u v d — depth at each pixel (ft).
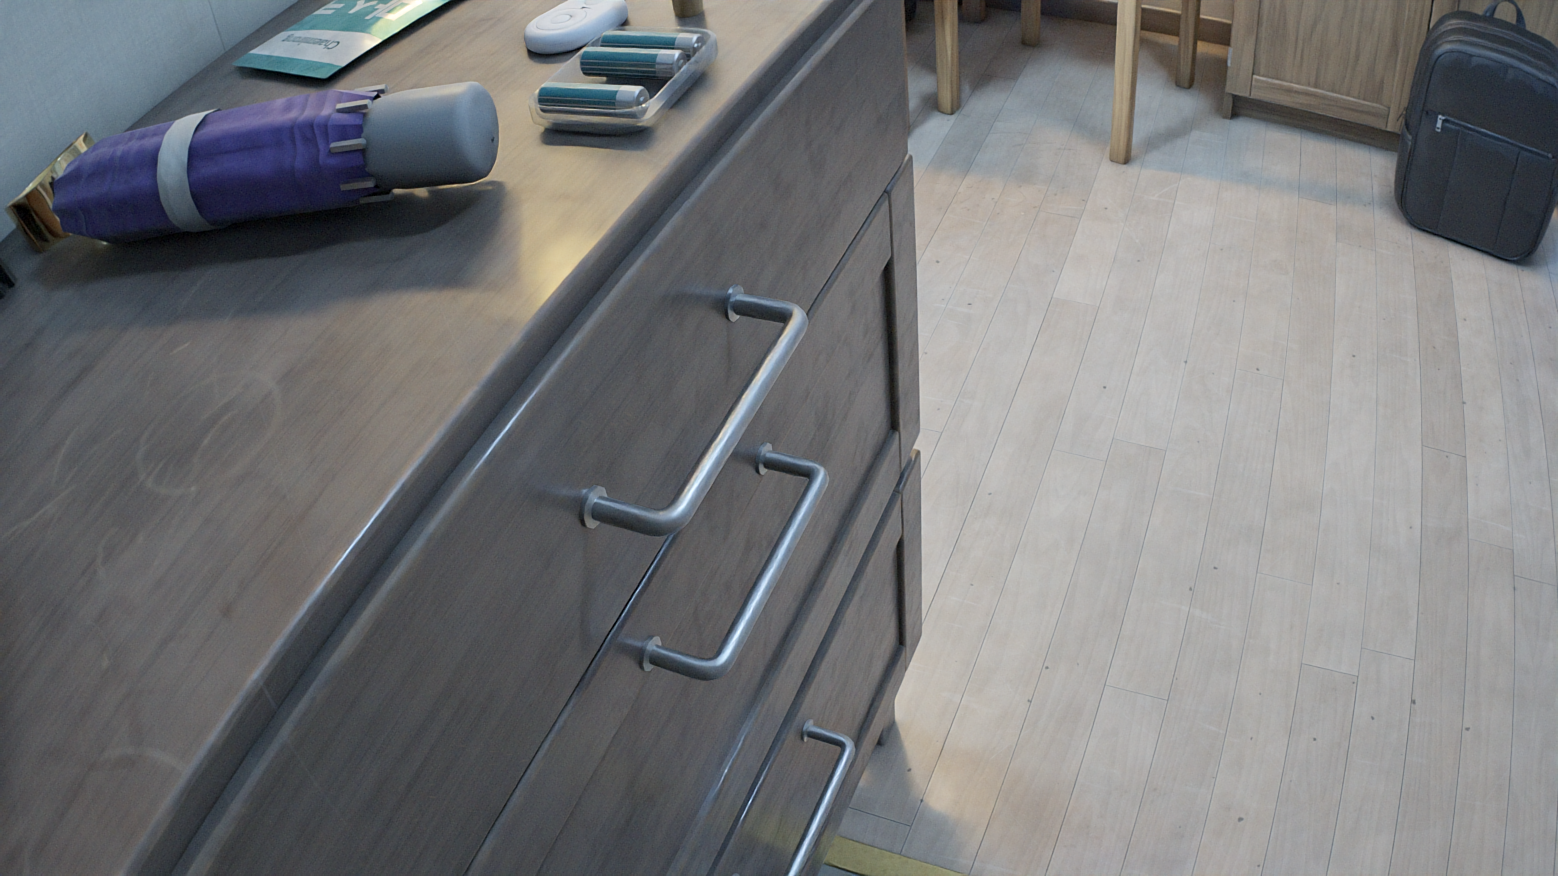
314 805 0.992
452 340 1.231
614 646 1.546
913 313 2.609
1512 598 4.006
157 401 1.226
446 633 1.159
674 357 1.522
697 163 1.505
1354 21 5.794
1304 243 5.771
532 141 1.536
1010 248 5.920
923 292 5.720
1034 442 4.919
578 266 1.305
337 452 1.123
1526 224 5.278
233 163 1.364
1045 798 3.742
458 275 1.320
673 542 1.658
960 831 3.694
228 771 0.904
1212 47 7.516
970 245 5.968
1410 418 4.783
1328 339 5.210
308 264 1.387
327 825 1.016
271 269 1.393
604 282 1.356
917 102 7.133
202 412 1.199
